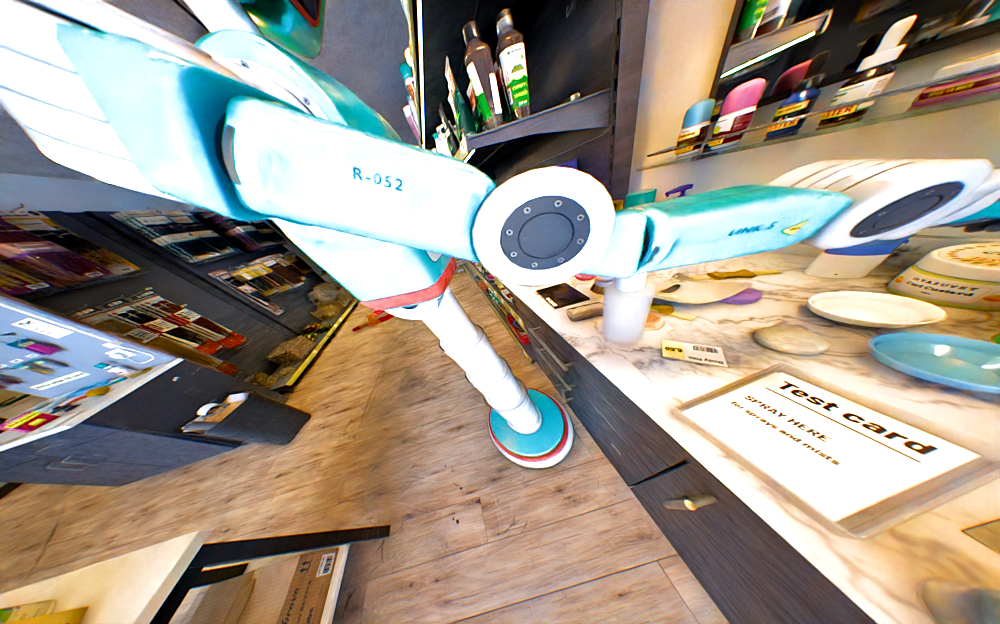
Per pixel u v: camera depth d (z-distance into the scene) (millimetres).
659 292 412
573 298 488
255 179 94
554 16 496
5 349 1037
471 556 676
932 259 249
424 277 252
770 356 260
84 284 1279
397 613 621
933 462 156
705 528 298
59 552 1134
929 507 146
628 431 381
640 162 587
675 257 131
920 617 119
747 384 238
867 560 136
